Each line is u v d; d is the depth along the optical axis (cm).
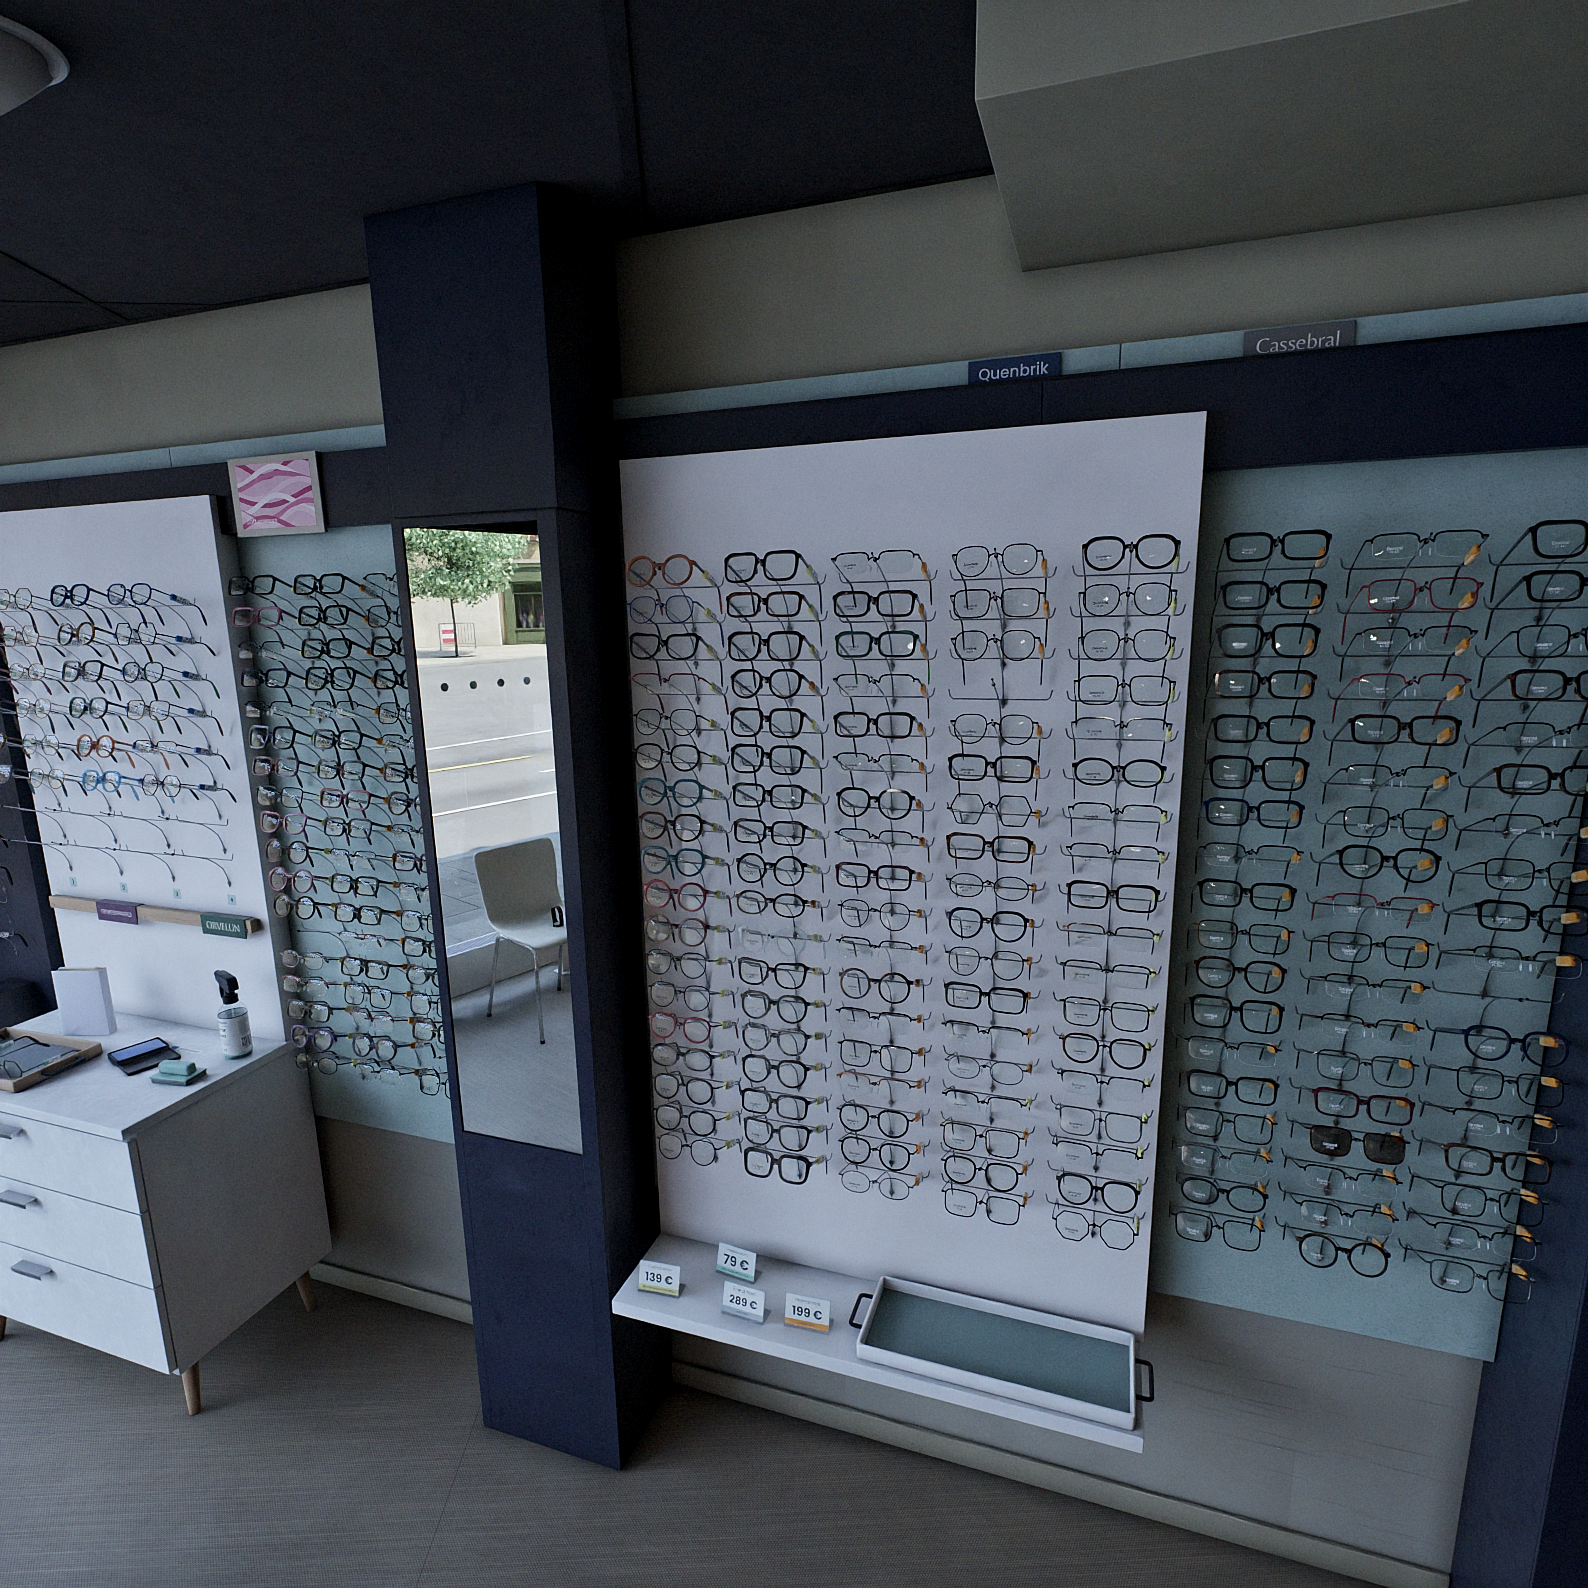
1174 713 144.2
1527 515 128.9
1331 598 138.8
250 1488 193.6
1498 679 133.8
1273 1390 170.7
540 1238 190.1
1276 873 148.9
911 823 162.1
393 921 214.6
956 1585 171.5
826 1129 174.8
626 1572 175.0
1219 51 90.0
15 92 108.5
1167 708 144.4
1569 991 134.8
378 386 192.6
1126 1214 163.1
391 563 194.9
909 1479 192.7
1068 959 157.5
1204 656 141.9
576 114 127.5
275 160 138.5
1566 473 126.5
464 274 153.7
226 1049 217.4
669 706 173.5
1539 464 127.3
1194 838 152.0
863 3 105.4
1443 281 130.4
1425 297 131.5
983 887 160.0
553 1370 196.4
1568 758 132.8
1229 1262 164.1
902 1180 176.8
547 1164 185.4
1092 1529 181.5
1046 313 148.1
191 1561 178.7
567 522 159.4
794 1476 193.9
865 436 154.1
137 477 210.0
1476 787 133.3
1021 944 159.8
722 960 171.5
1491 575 131.6
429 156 138.2
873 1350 162.9
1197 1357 174.4
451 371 158.1
